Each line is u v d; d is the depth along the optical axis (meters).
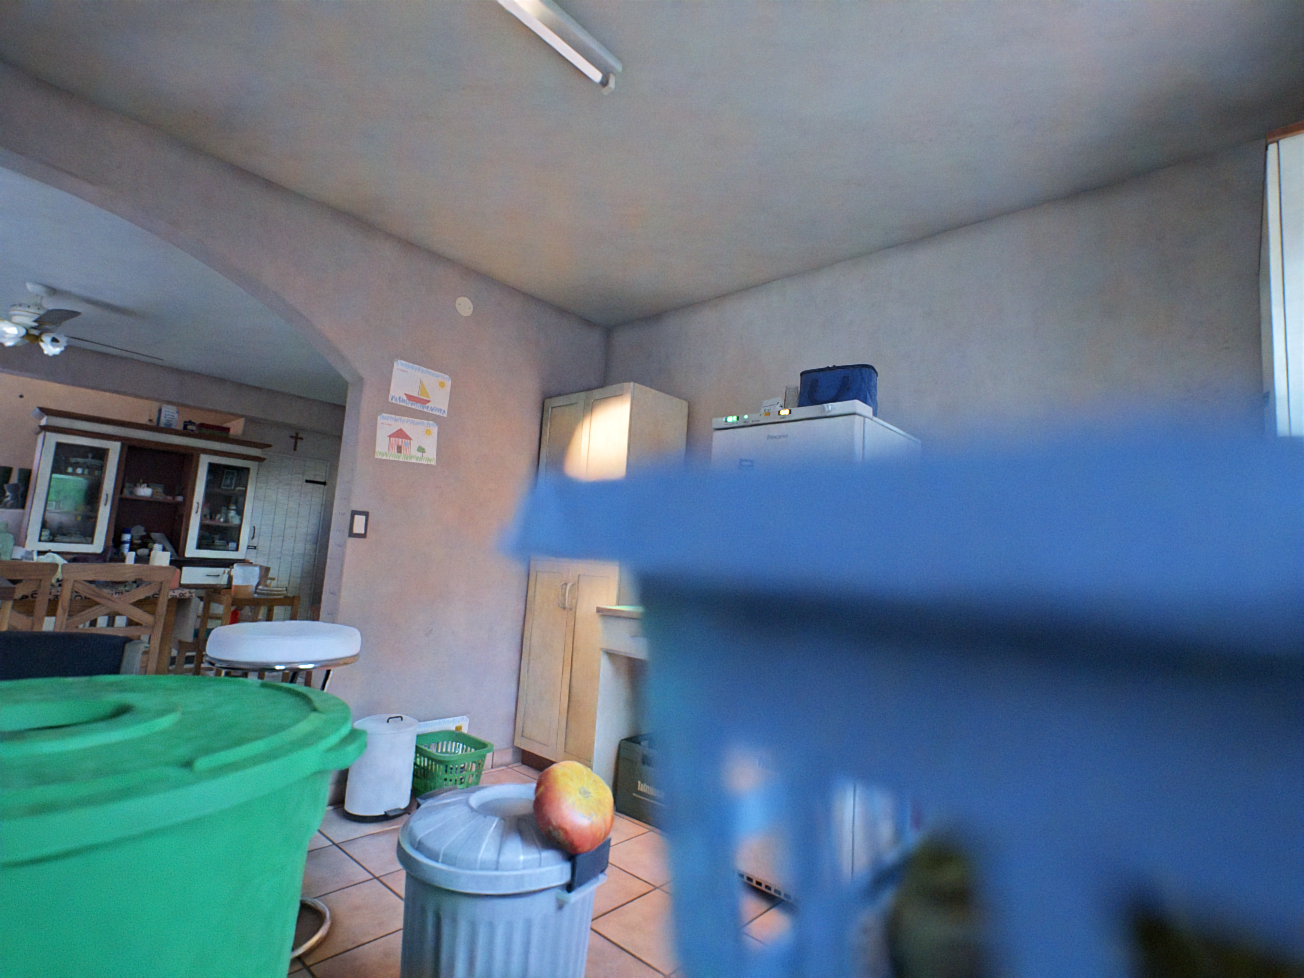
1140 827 0.070
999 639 0.078
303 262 2.740
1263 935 0.157
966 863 0.230
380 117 2.219
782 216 2.661
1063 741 0.074
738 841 0.191
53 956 0.587
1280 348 1.385
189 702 0.972
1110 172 2.264
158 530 5.811
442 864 1.249
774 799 0.102
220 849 0.698
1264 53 1.749
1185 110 1.962
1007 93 1.932
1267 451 0.051
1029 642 0.076
